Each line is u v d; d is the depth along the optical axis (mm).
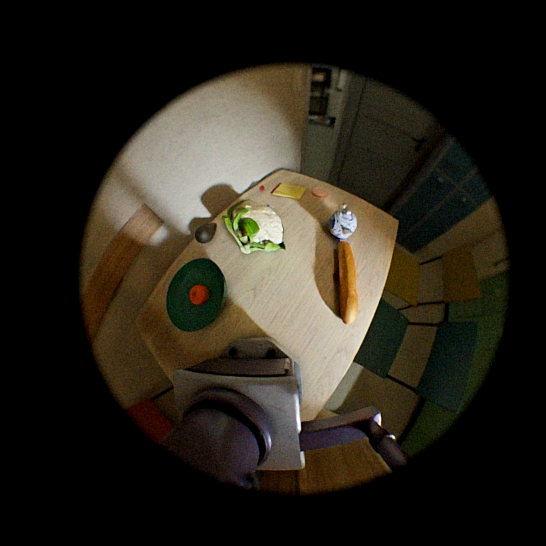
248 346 259
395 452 50
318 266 382
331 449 326
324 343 307
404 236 1206
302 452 95
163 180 229
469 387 353
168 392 392
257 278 365
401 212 1021
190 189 324
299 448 97
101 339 178
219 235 421
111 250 173
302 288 357
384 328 577
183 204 335
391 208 1279
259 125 343
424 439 368
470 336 235
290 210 465
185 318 295
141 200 204
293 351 299
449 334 324
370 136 770
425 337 946
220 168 366
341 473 195
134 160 127
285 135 479
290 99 317
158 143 150
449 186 525
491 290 495
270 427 103
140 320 296
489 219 510
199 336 300
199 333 303
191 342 292
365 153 941
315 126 982
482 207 517
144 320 298
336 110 1454
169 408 321
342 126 825
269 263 382
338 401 784
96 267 142
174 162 222
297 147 613
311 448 97
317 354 297
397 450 52
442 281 1179
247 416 96
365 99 486
